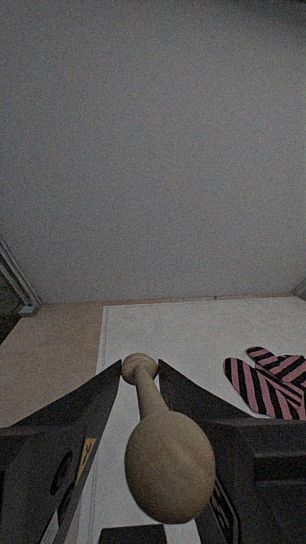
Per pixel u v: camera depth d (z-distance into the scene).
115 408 0.246
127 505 0.170
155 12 0.166
